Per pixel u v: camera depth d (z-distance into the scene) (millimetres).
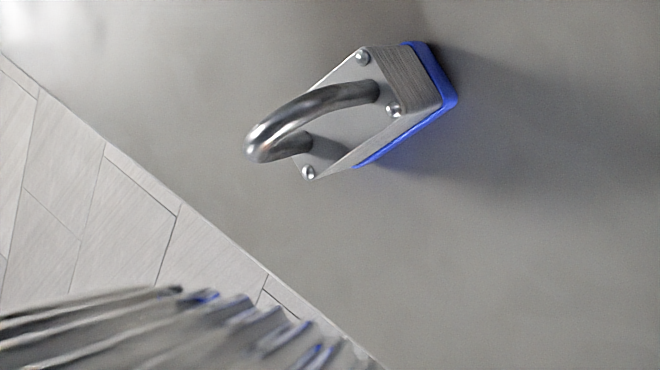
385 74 167
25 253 2045
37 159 1907
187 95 257
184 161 265
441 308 213
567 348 192
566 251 187
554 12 176
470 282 205
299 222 239
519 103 186
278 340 52
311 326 61
